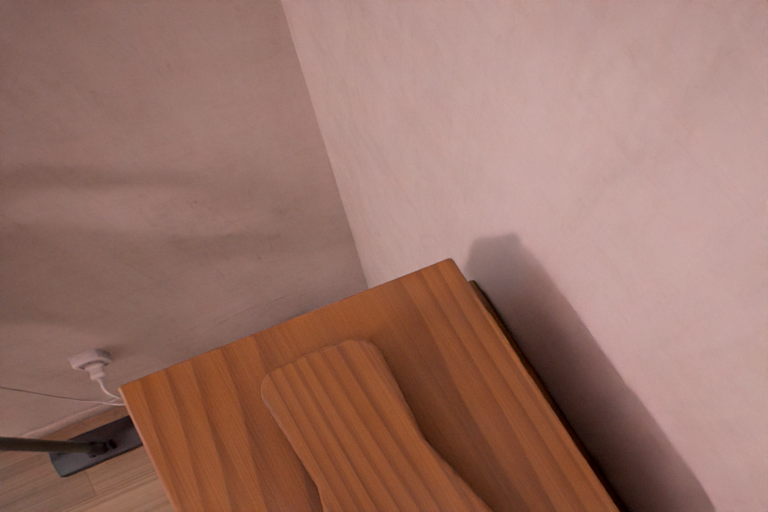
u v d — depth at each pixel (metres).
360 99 0.454
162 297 0.967
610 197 0.201
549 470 0.246
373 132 0.474
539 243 0.280
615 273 0.227
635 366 0.256
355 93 0.458
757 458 0.204
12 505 1.269
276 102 0.652
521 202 0.274
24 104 0.512
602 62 0.166
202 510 0.226
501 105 0.239
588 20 0.162
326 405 0.215
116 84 0.535
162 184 0.697
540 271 0.299
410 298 0.265
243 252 0.946
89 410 1.295
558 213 0.244
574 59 0.177
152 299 0.958
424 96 0.317
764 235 0.145
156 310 1.002
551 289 0.299
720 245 0.162
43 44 0.469
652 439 0.283
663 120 0.156
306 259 1.080
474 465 0.243
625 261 0.215
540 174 0.240
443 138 0.326
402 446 0.213
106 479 1.306
